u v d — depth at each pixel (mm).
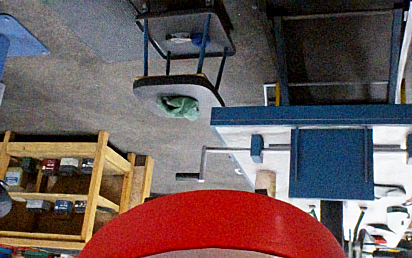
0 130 4064
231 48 2279
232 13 2173
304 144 1390
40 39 2557
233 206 121
